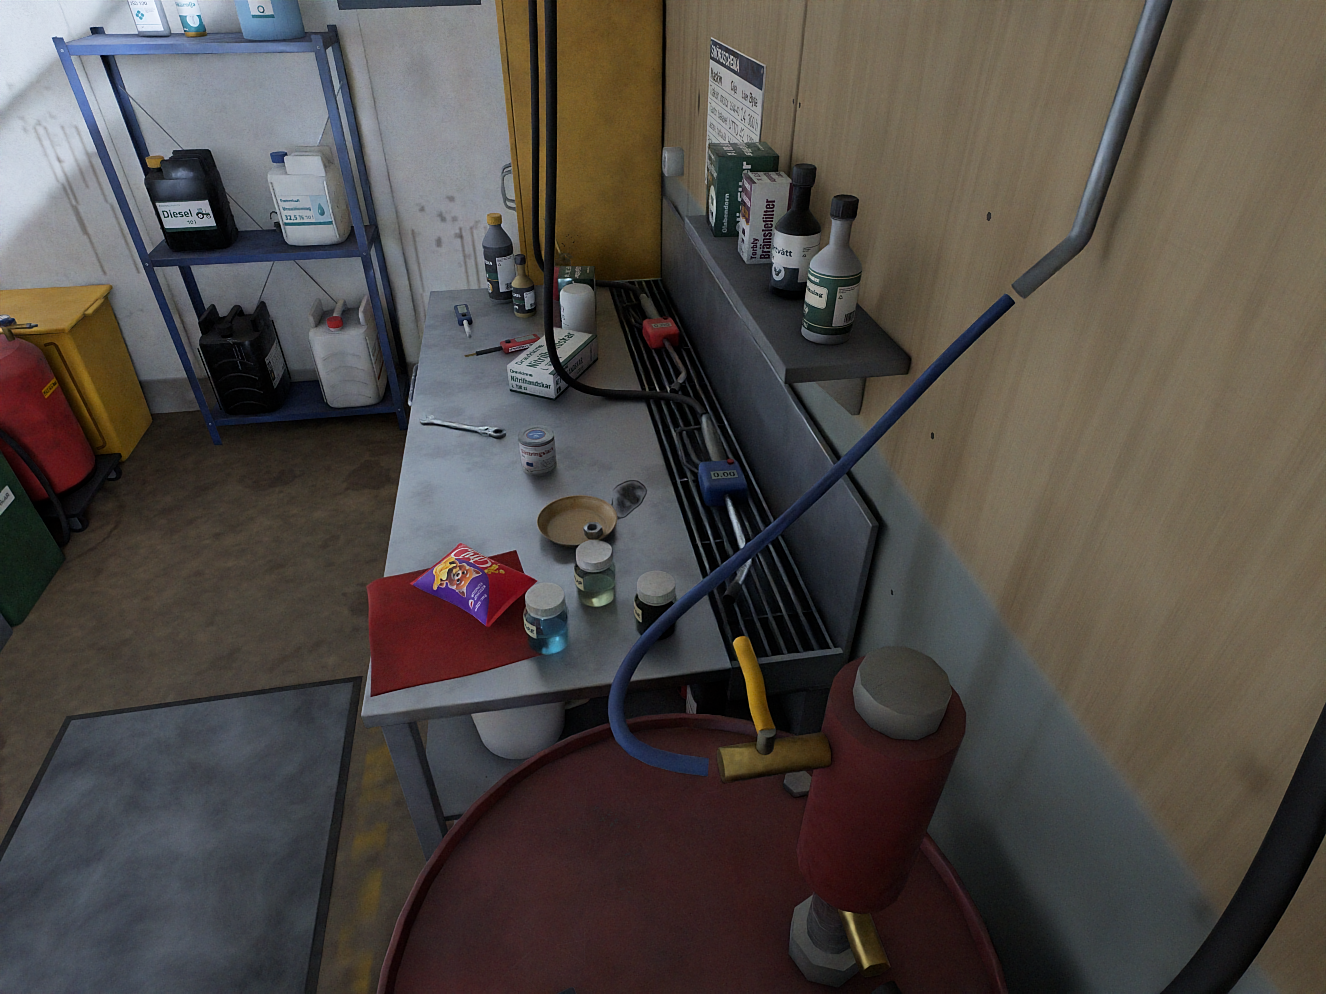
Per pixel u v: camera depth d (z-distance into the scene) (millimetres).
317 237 2938
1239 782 532
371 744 2108
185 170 2739
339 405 3307
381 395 3335
